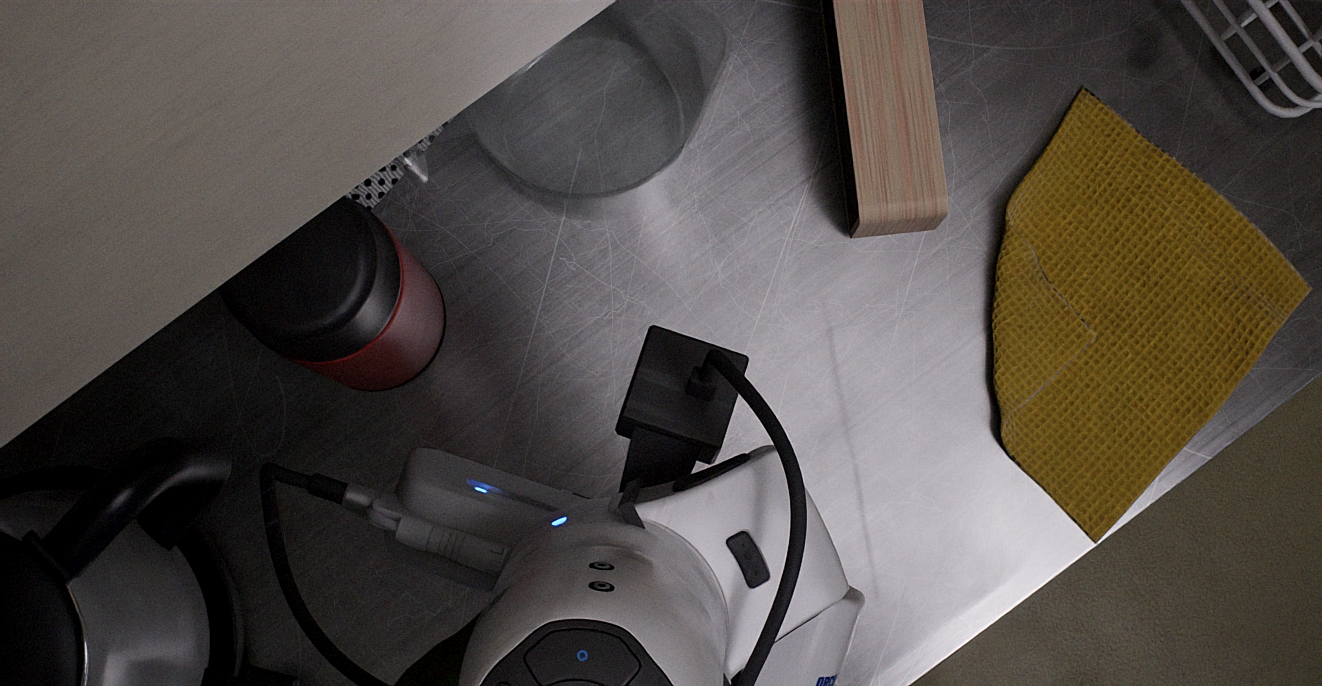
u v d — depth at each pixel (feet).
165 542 3.691
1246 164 3.949
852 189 3.816
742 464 2.737
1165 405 3.899
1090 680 6.827
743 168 3.948
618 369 3.917
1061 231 3.932
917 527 3.893
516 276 3.931
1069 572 6.856
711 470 2.789
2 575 3.162
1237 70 3.884
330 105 1.912
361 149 2.124
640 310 3.926
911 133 3.720
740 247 3.936
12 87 1.374
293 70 1.748
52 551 3.183
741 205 3.942
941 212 3.722
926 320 3.925
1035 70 3.964
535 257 3.934
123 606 3.372
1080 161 3.936
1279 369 3.917
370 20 1.764
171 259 2.018
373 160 2.196
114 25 1.399
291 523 3.893
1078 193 3.936
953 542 3.891
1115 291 3.924
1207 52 3.967
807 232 3.938
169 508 3.671
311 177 2.093
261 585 3.884
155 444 3.293
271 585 3.884
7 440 2.216
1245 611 6.845
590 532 2.634
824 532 2.759
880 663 3.873
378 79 1.939
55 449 3.904
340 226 3.063
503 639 2.308
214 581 3.822
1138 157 3.935
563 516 2.746
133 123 1.600
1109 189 3.927
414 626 3.878
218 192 1.922
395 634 3.876
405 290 3.318
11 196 1.560
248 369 3.916
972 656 6.834
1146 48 3.967
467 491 2.943
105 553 3.429
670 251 3.935
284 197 2.092
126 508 3.227
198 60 1.572
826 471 3.902
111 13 1.377
